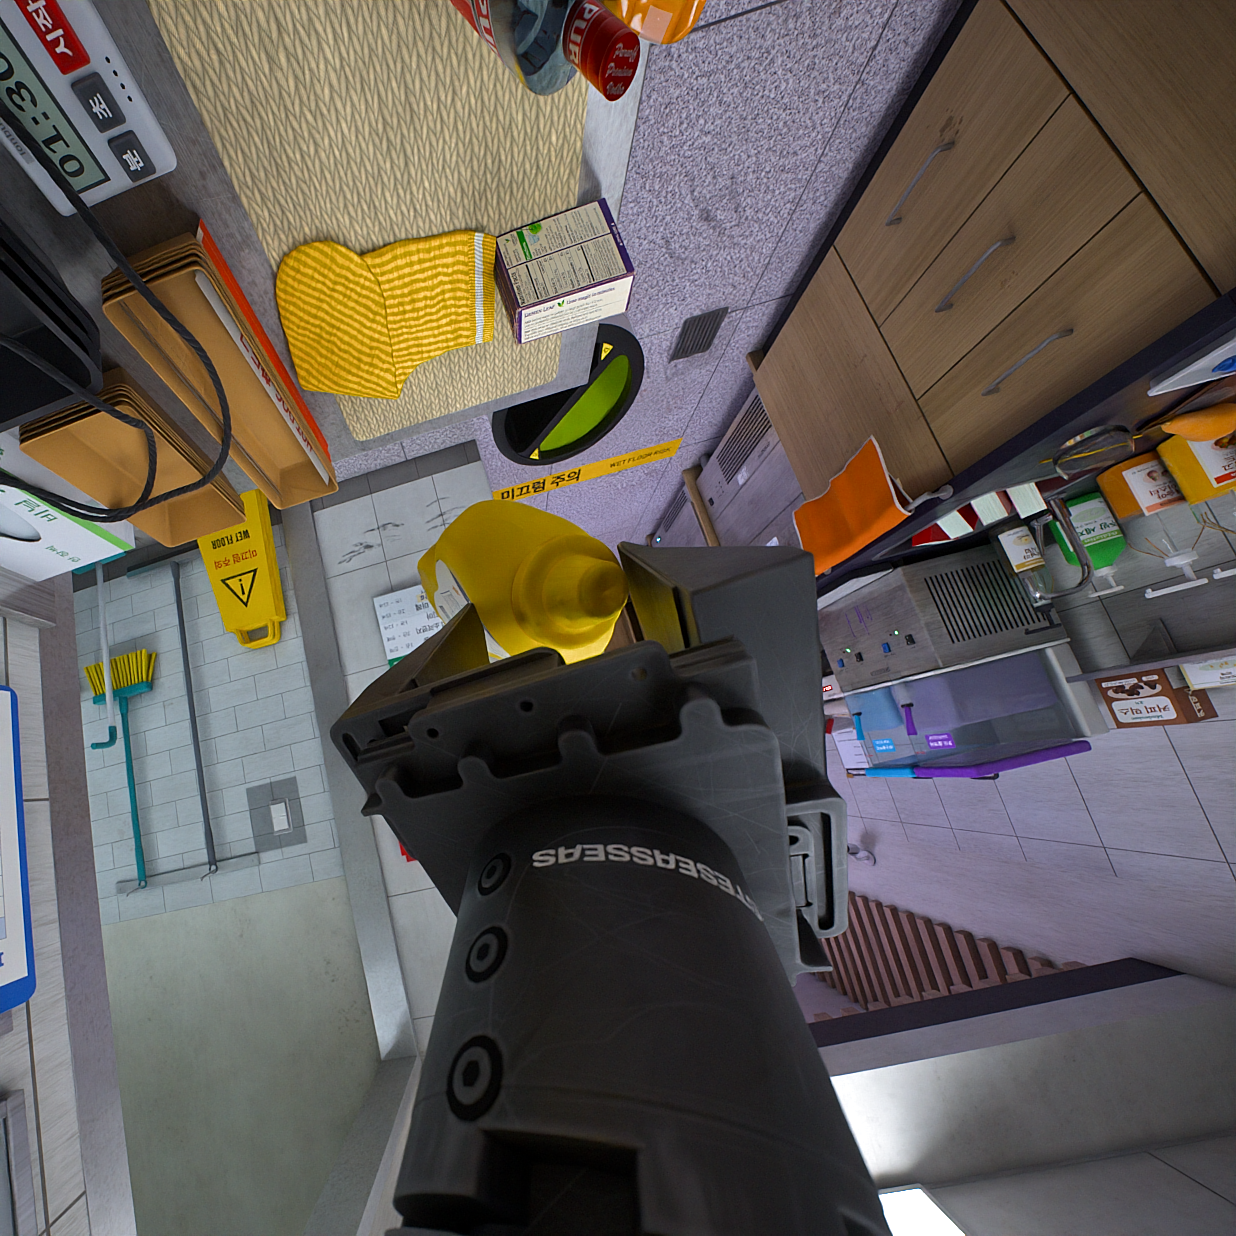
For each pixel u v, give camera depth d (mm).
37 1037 387
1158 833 1161
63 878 446
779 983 53
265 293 298
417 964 1355
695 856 65
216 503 438
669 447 1865
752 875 78
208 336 298
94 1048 431
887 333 989
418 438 1520
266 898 1452
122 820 1568
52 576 475
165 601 1672
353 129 228
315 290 295
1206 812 1062
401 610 1493
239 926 1452
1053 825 1413
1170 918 1173
